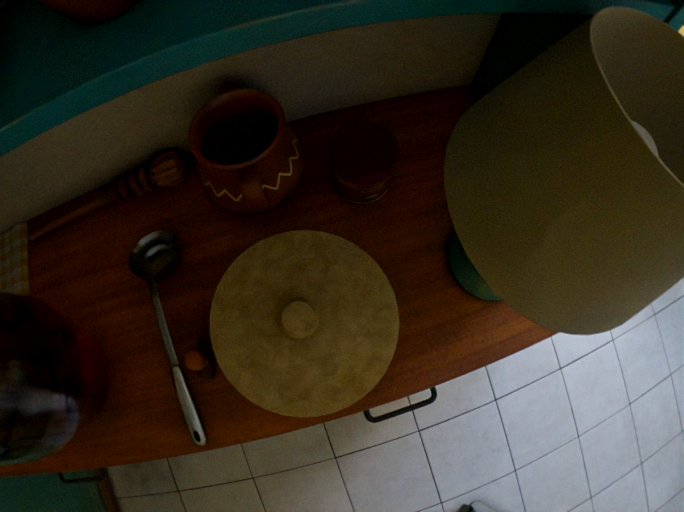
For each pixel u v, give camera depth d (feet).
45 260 1.644
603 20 0.589
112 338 1.548
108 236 1.675
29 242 1.671
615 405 4.093
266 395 1.238
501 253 0.813
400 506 3.856
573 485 3.831
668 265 0.546
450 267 1.598
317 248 1.366
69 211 1.644
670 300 4.459
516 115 0.692
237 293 1.320
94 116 1.278
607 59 0.764
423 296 1.602
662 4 0.604
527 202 0.697
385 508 3.853
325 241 1.380
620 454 3.902
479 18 1.389
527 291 0.810
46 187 1.537
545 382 4.217
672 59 0.608
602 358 4.272
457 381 4.249
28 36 0.553
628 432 3.979
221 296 1.329
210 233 1.675
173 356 1.427
